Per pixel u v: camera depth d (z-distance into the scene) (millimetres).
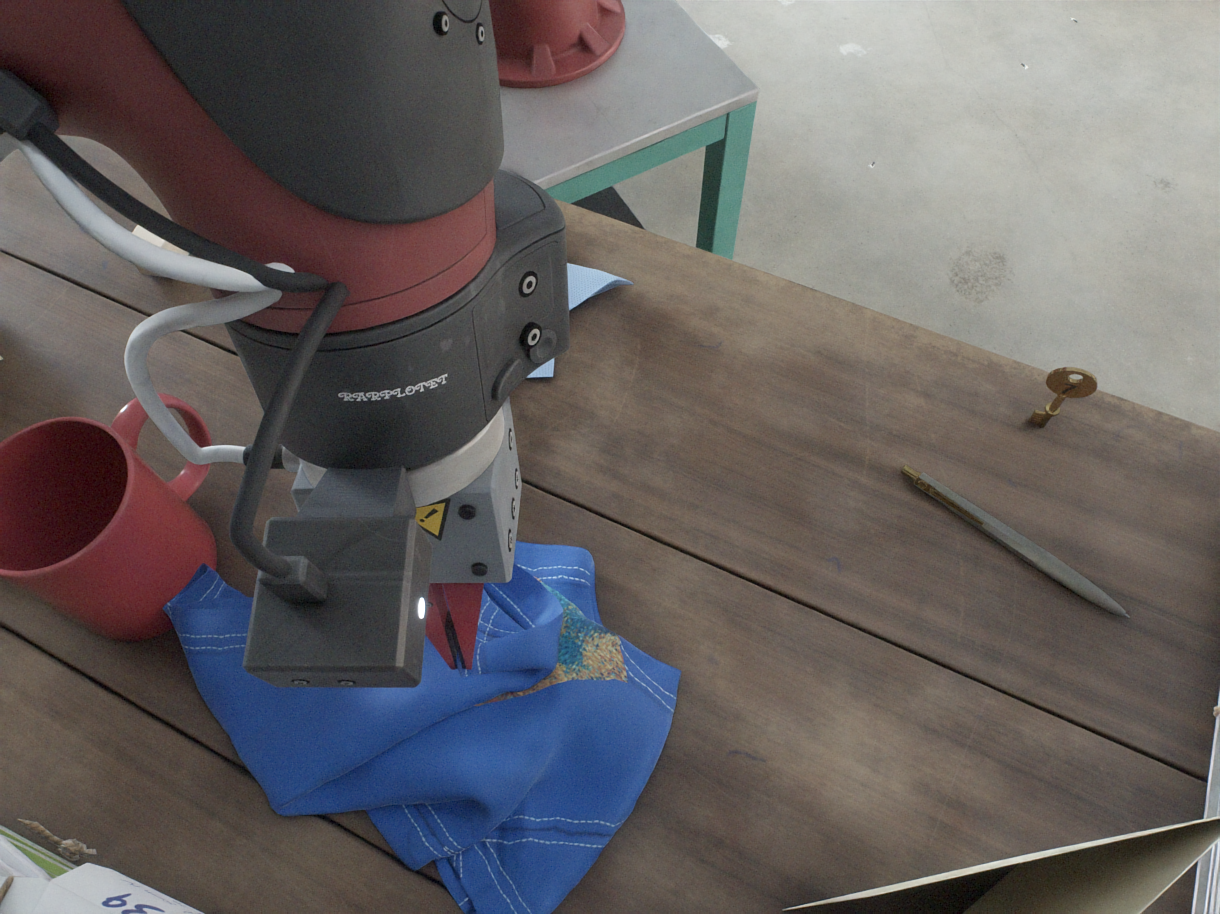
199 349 554
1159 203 1567
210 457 315
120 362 551
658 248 576
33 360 555
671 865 402
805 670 442
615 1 997
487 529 299
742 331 542
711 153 1018
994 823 404
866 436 503
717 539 477
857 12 1852
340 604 227
